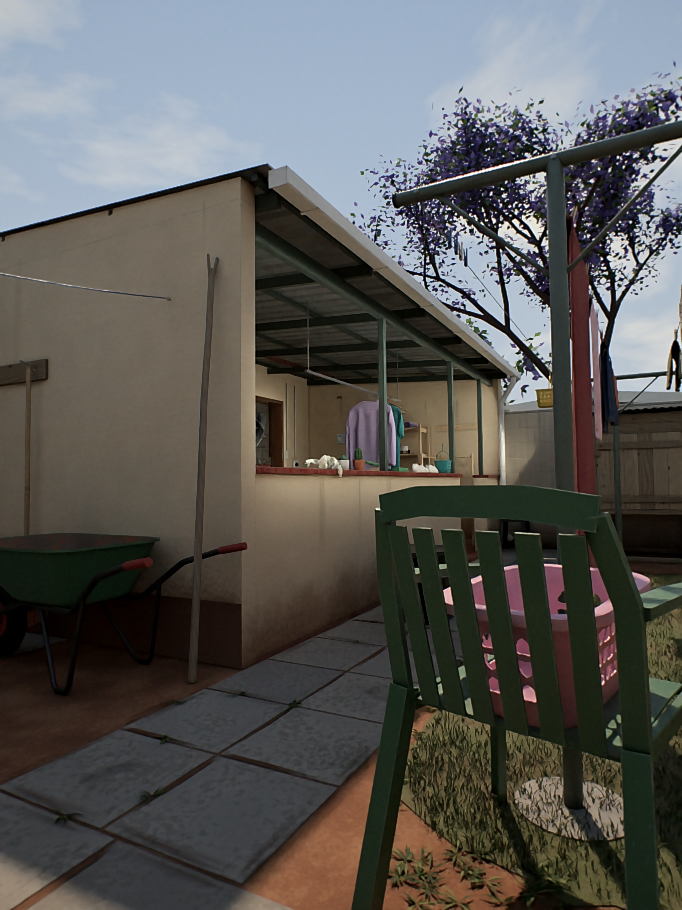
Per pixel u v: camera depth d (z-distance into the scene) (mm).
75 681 2525
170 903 1168
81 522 3210
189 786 1627
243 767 1734
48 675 2608
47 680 2540
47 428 3378
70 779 1670
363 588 3910
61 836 1395
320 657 2831
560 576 1342
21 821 1459
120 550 2585
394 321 4688
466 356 6931
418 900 1174
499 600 960
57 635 3263
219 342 2799
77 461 3245
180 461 2887
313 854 1326
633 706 872
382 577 1172
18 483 3486
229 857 1313
